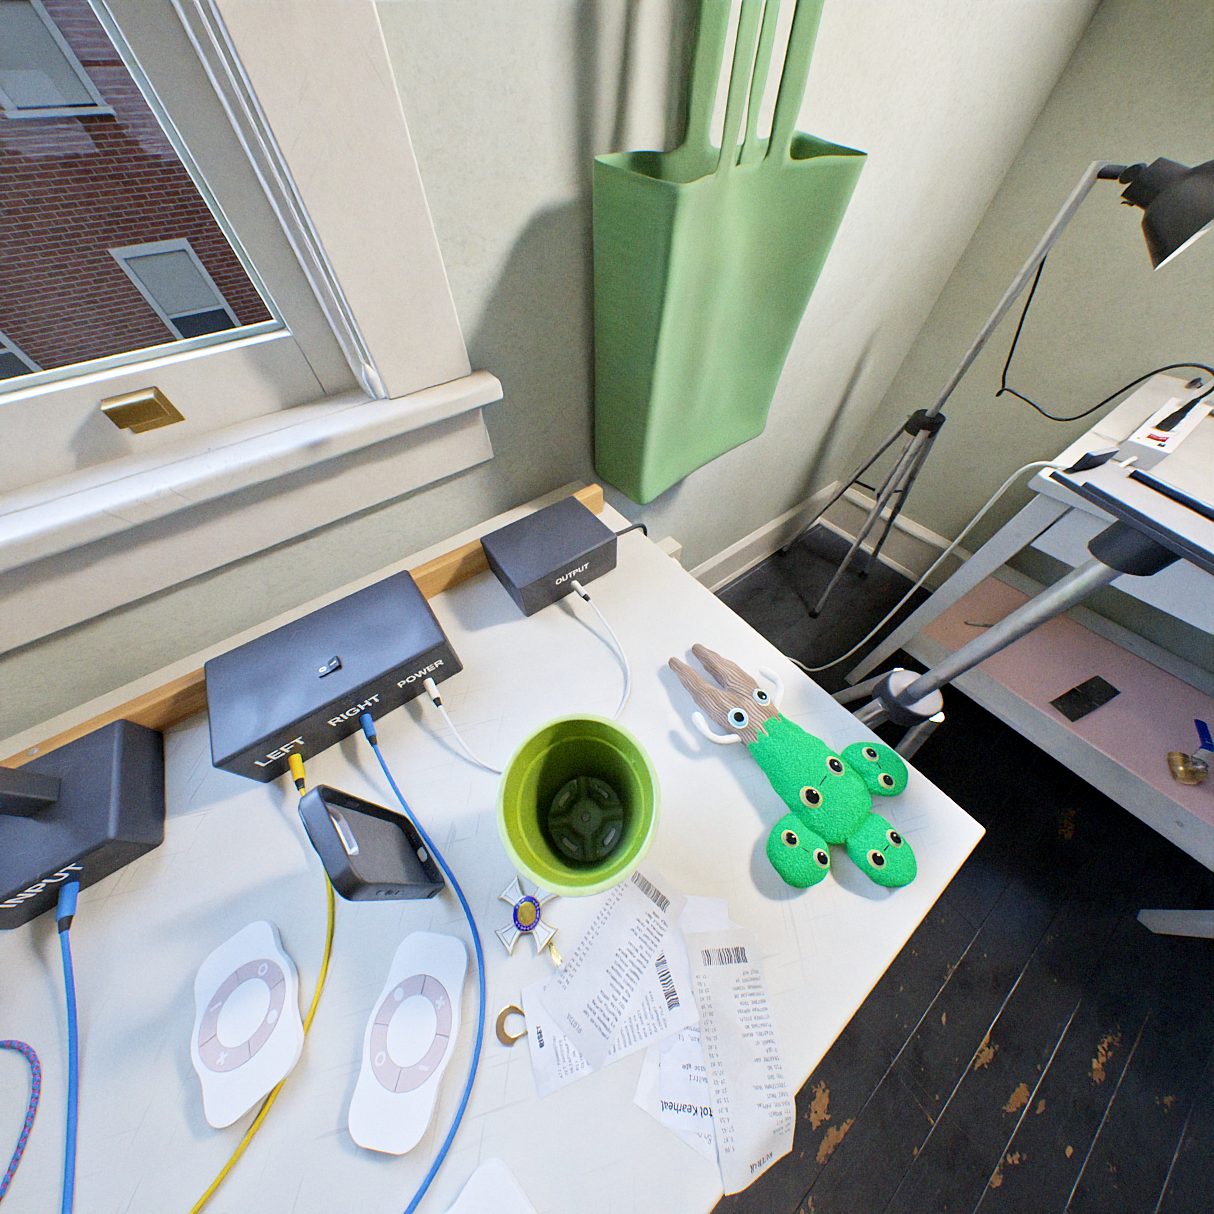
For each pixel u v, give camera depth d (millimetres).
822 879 318
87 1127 264
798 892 327
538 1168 248
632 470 604
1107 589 1059
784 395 933
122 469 378
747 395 696
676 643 477
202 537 424
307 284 390
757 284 561
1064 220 670
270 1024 283
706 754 397
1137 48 701
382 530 558
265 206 345
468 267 420
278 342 405
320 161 308
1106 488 309
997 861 927
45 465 367
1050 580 1147
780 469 1178
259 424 422
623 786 347
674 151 421
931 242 880
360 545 554
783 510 1407
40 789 337
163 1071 279
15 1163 255
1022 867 918
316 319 410
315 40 273
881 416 1302
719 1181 242
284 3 258
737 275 533
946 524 1296
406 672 406
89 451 378
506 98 357
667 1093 263
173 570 428
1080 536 641
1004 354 1009
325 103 292
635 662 463
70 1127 262
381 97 305
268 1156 254
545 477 669
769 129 511
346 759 407
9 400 334
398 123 318
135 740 392
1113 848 934
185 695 420
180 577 436
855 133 589
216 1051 276
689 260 440
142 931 327
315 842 229
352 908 331
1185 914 792
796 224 515
